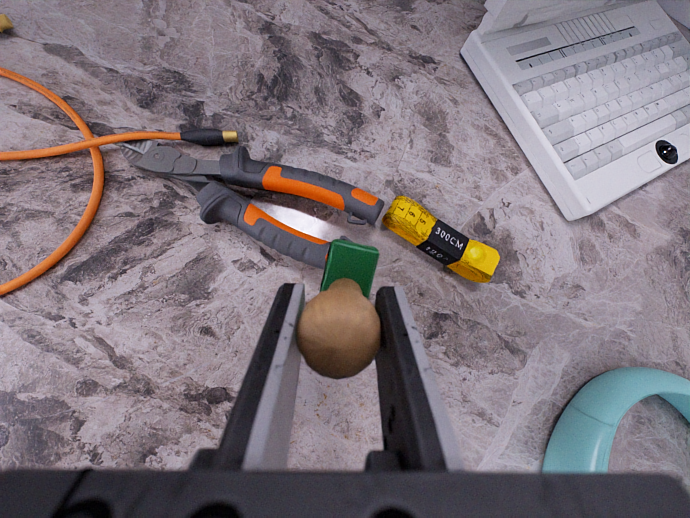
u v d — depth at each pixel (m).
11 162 0.184
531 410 0.212
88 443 0.157
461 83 0.280
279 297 0.088
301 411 0.181
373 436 0.186
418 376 0.062
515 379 0.215
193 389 0.173
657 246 0.278
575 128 0.259
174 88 0.219
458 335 0.215
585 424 0.191
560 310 0.238
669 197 0.298
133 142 0.196
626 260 0.265
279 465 0.062
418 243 0.218
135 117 0.207
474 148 0.263
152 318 0.178
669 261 0.276
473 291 0.226
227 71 0.232
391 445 0.064
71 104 0.201
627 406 0.192
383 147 0.243
